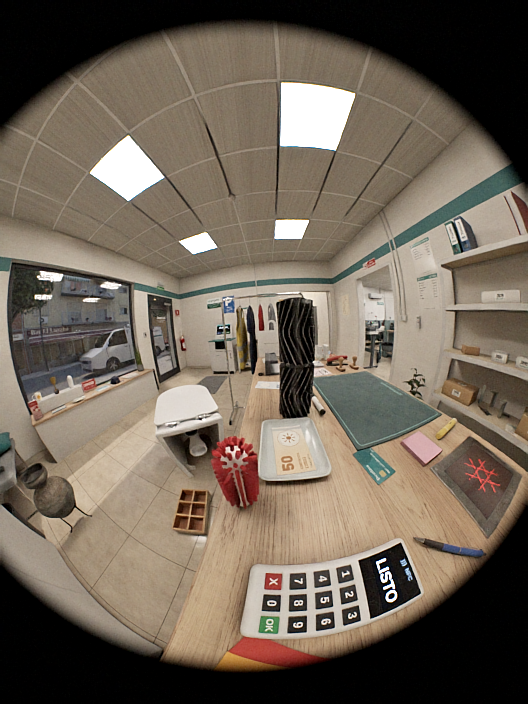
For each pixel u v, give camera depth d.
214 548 0.058
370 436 0.193
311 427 0.281
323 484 0.137
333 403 0.365
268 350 1.095
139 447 1.017
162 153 0.377
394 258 0.994
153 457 0.931
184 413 0.863
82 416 0.867
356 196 0.793
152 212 1.084
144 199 0.832
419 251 0.577
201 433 1.368
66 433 0.597
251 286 3.528
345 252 2.147
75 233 0.698
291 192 1.021
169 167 0.549
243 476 0.109
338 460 0.174
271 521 0.096
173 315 3.654
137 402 1.848
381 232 1.027
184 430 0.753
